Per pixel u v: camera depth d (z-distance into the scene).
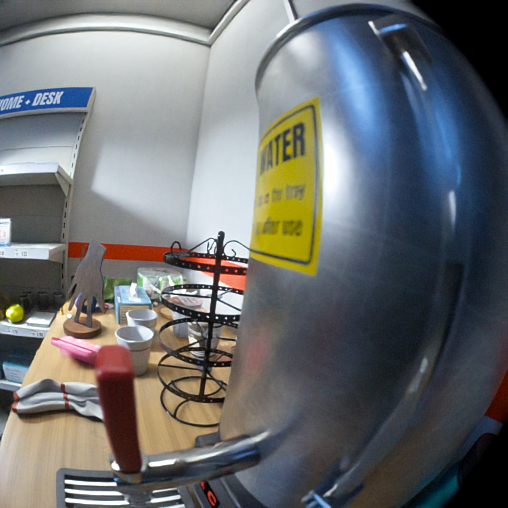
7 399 0.818
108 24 0.698
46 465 0.153
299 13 0.294
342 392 0.059
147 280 0.905
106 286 0.919
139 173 1.079
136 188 1.089
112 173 1.028
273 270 0.099
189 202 1.205
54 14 0.469
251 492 0.086
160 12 0.777
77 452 0.200
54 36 0.601
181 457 0.081
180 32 0.889
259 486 0.082
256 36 0.538
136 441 0.059
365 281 0.057
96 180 1.005
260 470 0.084
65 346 0.401
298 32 0.059
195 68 1.038
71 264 1.033
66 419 0.256
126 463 0.059
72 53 0.724
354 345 0.058
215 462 0.081
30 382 0.307
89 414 0.272
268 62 0.094
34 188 0.842
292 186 0.085
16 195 0.807
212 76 0.978
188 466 0.077
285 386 0.082
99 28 0.705
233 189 0.762
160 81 0.992
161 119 1.054
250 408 0.103
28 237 0.875
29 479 0.115
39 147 0.803
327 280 0.069
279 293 0.093
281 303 0.091
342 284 0.064
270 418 0.087
